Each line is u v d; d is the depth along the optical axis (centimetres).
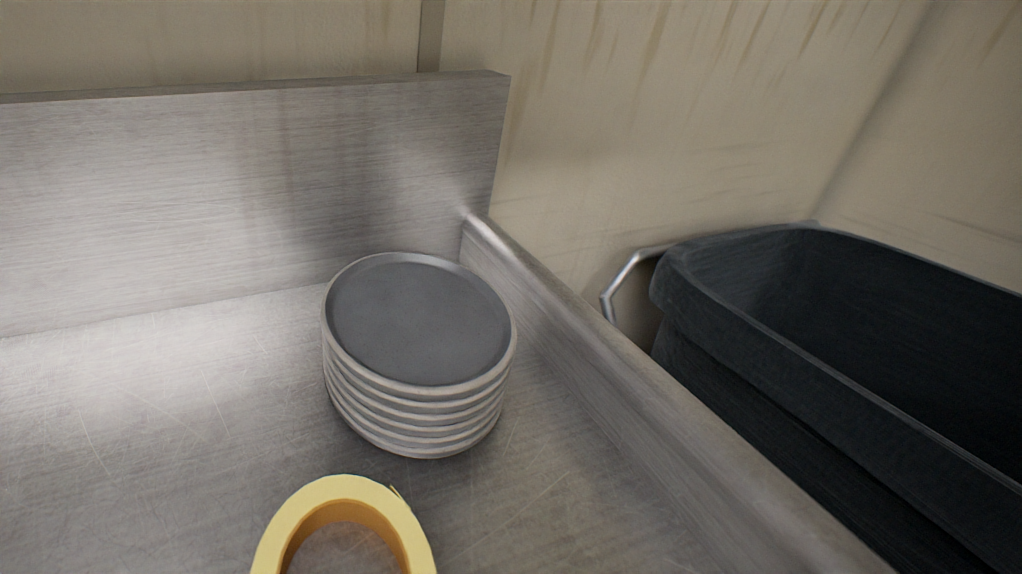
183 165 39.5
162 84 40.8
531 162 57.4
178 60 40.3
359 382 29.4
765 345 49.4
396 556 25.4
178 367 38.8
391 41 45.0
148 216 40.8
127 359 39.6
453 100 44.2
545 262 67.1
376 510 26.0
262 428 33.3
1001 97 60.3
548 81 52.5
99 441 32.3
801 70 63.9
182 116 37.6
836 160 76.4
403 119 43.6
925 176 67.9
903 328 65.1
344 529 27.0
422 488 29.2
